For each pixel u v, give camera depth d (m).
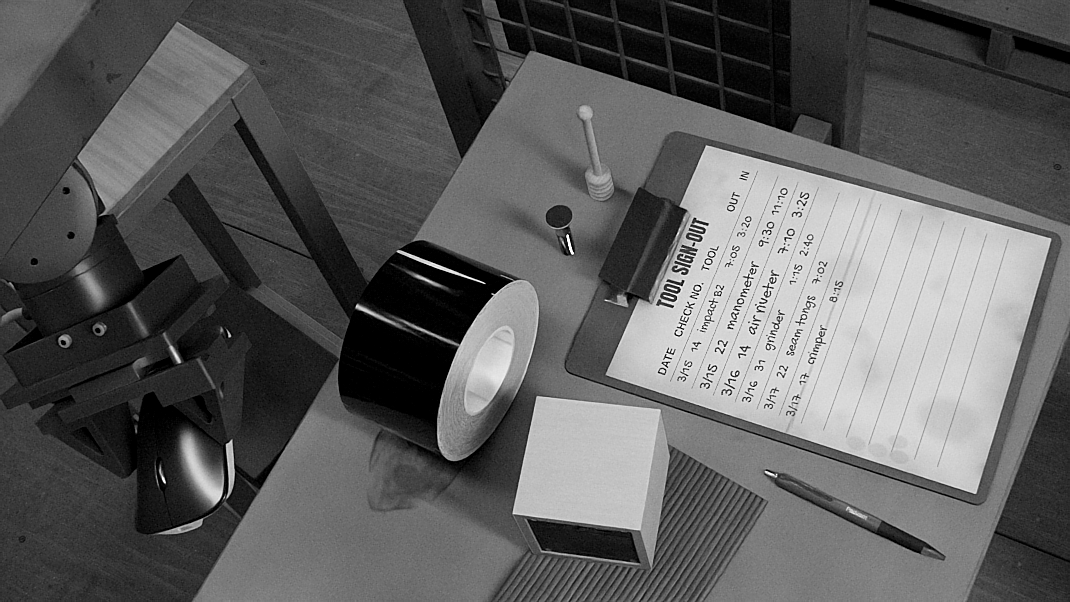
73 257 0.569
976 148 2.122
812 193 1.058
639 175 1.097
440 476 1.000
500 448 1.003
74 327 0.624
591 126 1.018
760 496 0.952
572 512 0.874
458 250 1.091
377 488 1.003
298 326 1.994
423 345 0.901
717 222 1.060
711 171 1.083
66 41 0.319
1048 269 0.994
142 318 0.618
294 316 2.003
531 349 1.014
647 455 0.884
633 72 1.325
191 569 1.999
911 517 0.926
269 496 1.015
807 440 0.963
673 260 1.050
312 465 1.021
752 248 1.044
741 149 1.089
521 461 0.995
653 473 0.894
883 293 1.007
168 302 0.640
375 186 2.277
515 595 0.942
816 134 1.143
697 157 1.092
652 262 1.043
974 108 2.158
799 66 1.102
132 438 0.697
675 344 1.016
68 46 0.320
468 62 1.376
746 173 1.077
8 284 1.184
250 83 1.272
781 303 1.017
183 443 0.662
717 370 1.000
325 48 2.443
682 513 0.951
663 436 0.925
